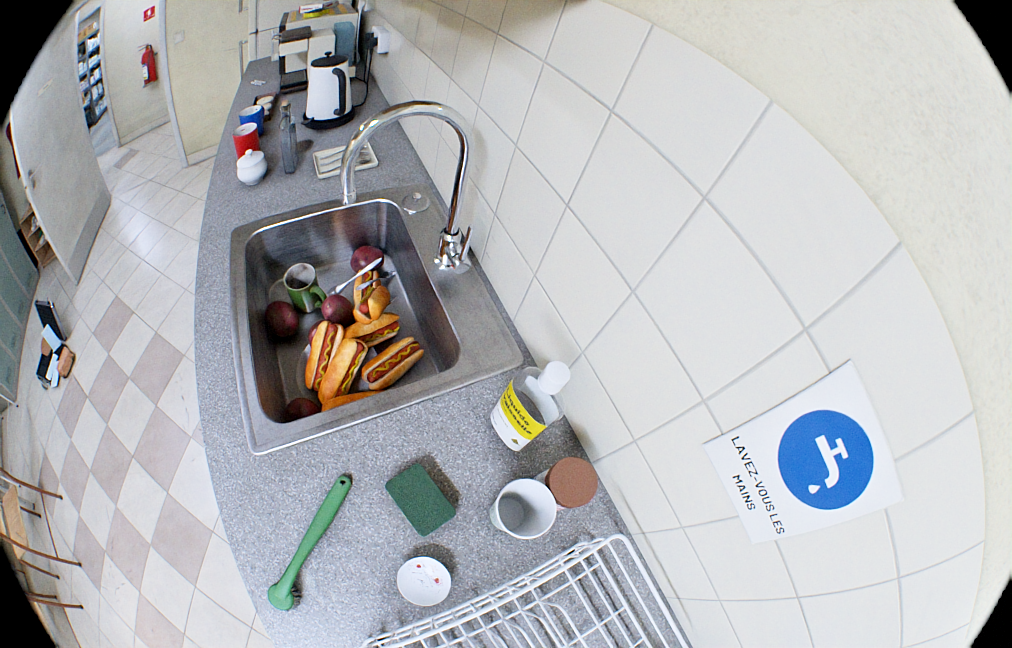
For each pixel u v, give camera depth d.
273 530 0.410
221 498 0.401
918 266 0.134
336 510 0.447
